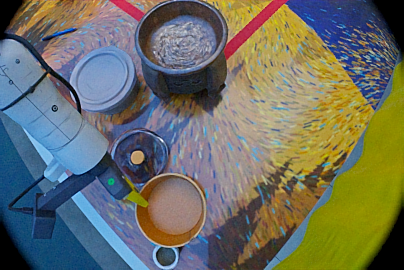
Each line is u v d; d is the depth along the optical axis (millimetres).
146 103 501
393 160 314
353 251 247
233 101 490
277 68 505
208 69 377
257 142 462
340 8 547
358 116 462
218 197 437
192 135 475
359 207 313
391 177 270
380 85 479
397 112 360
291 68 503
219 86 456
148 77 389
